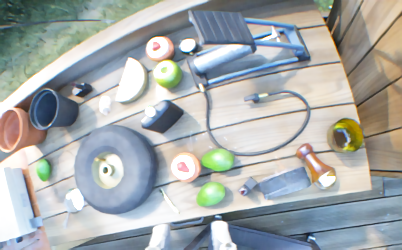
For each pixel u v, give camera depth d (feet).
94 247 6.504
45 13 6.510
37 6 6.197
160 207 2.411
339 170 1.667
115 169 2.282
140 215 2.521
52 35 6.626
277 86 1.660
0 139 2.467
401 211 3.393
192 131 2.071
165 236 0.689
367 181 1.582
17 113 2.210
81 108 2.415
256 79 1.708
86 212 2.777
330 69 1.419
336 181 1.580
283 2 1.338
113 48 1.899
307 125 1.669
